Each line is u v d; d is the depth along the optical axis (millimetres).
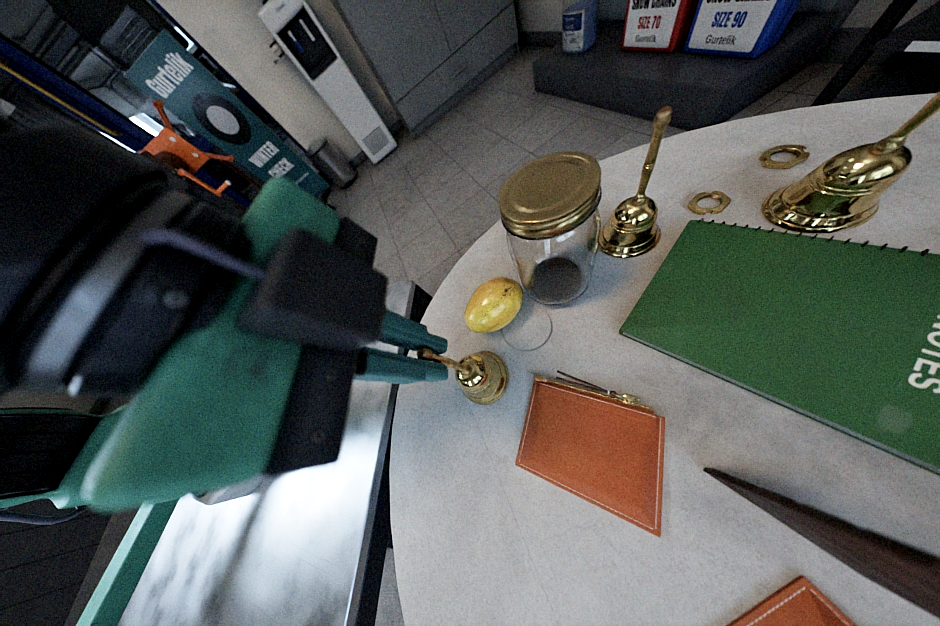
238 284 64
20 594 795
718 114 774
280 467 61
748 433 157
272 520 306
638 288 226
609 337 219
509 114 1484
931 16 500
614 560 158
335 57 1543
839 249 168
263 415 61
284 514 302
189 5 1380
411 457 251
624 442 177
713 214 226
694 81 778
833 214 176
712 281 193
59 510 926
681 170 261
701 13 756
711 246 205
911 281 147
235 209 1358
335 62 1561
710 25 753
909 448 123
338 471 295
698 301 191
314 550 263
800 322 161
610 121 1061
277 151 2017
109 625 253
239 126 1820
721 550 141
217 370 56
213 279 56
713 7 726
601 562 160
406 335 136
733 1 684
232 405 56
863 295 154
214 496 310
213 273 56
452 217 1267
